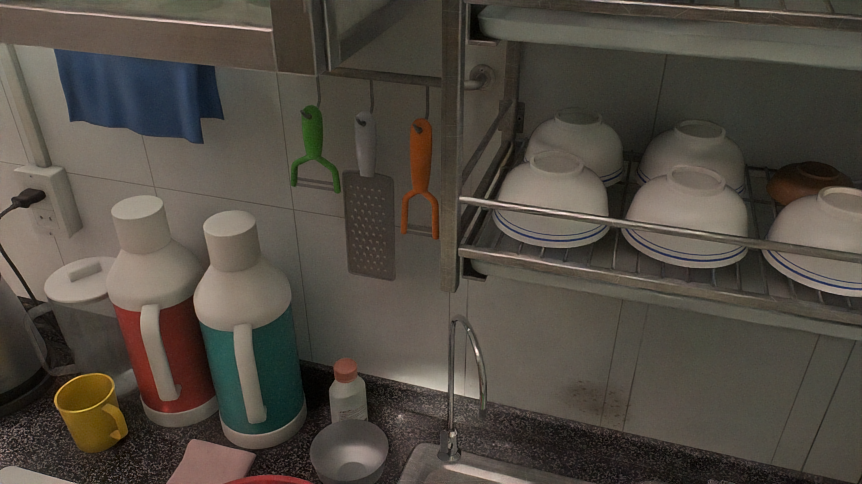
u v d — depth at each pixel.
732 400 0.989
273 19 0.526
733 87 0.773
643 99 0.810
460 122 0.590
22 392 1.191
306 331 1.183
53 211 1.168
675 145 0.725
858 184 0.771
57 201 1.153
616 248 0.647
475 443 1.124
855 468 0.984
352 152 0.970
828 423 0.960
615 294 0.652
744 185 0.737
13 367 1.166
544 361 1.058
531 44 0.817
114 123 0.983
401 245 1.027
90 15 0.575
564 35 0.544
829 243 0.581
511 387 1.106
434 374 1.143
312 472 1.075
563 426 1.092
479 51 0.840
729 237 0.570
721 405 0.999
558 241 0.646
